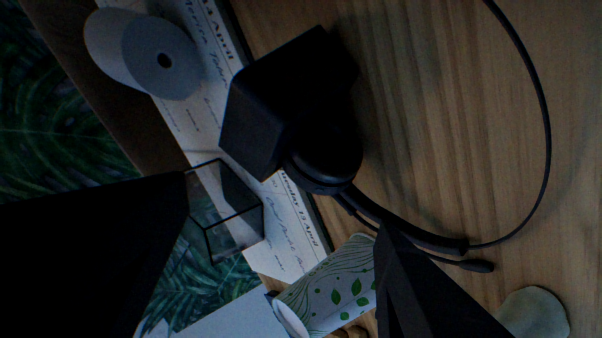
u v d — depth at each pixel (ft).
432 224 1.151
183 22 1.241
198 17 1.182
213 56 1.251
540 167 0.844
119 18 1.168
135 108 2.021
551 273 0.993
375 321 1.736
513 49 0.738
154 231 0.249
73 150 3.763
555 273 0.986
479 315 0.246
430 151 0.998
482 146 0.899
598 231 0.850
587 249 0.892
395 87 0.948
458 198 1.033
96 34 1.205
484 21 0.740
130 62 1.172
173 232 0.278
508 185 0.918
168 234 0.270
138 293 0.248
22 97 3.440
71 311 0.186
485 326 0.238
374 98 1.007
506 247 1.032
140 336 4.594
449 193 1.042
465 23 0.763
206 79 1.351
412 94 0.931
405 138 1.022
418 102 0.934
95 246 0.193
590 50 0.666
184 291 4.805
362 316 1.785
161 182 0.251
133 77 1.191
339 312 1.280
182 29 1.266
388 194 1.191
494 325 0.242
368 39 0.915
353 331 1.825
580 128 0.749
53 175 3.710
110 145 3.947
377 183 1.191
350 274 1.292
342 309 1.284
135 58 1.176
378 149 1.105
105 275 0.207
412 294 0.248
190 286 4.839
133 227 0.223
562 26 0.670
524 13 0.692
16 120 3.451
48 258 0.166
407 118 0.981
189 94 1.315
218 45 1.203
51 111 3.589
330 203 1.407
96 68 1.905
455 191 1.025
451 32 0.789
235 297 5.282
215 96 1.380
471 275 1.179
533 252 0.989
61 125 3.659
